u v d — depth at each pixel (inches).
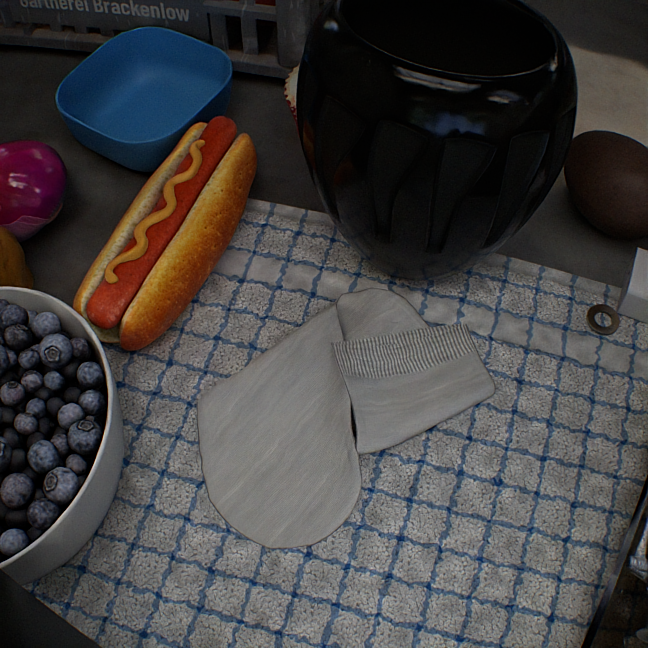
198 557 15.70
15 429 13.48
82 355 14.60
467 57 18.51
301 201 20.32
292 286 18.82
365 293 18.33
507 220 16.09
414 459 16.70
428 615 15.08
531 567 15.51
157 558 15.68
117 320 16.59
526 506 16.15
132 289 16.75
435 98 14.00
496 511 16.11
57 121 21.95
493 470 16.55
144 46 21.67
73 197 20.51
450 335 17.99
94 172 20.92
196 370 17.76
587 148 18.69
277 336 18.17
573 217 20.07
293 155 21.09
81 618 15.03
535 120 14.47
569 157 19.20
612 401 17.29
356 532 15.94
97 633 14.89
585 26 24.06
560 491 16.29
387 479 16.49
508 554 15.65
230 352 17.98
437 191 15.13
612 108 22.12
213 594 15.32
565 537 15.79
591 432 16.93
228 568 15.59
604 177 18.13
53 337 14.21
